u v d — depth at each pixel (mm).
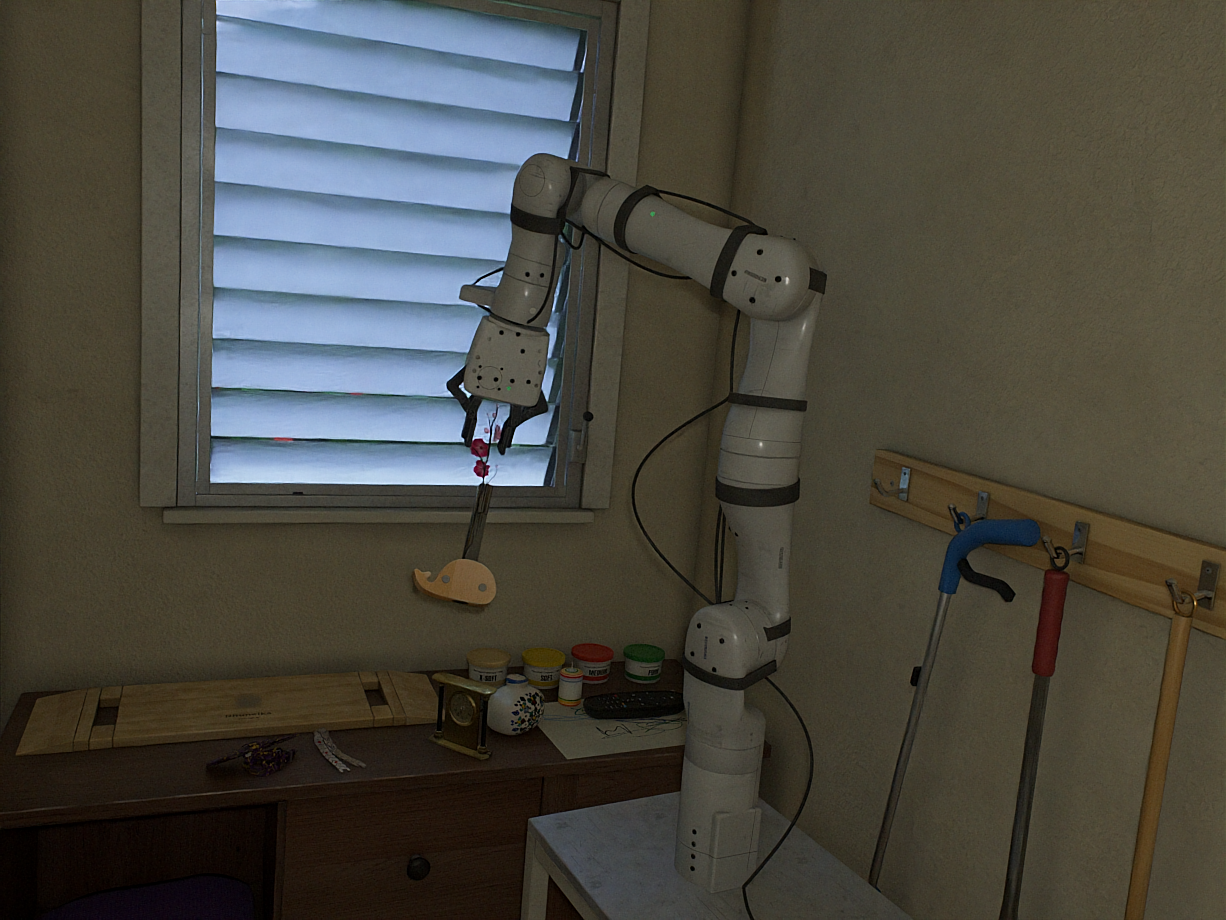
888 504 1453
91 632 1734
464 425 1375
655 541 2045
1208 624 986
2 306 1611
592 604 2024
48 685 1727
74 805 1374
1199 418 1020
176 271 1669
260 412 1775
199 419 1742
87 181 1619
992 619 1281
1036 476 1217
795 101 1754
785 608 1223
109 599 1734
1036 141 1231
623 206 1215
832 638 1611
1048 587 1124
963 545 1249
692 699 1229
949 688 1353
